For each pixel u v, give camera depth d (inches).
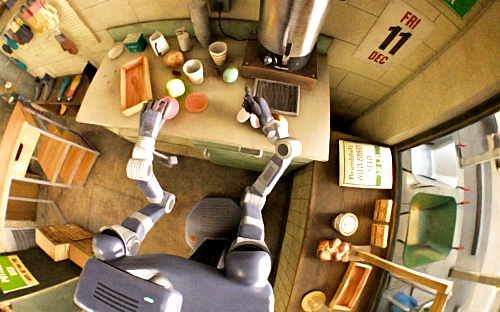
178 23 29.22
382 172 34.75
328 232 35.45
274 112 28.31
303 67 26.94
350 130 58.38
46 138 45.77
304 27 17.57
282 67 25.45
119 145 64.32
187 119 28.44
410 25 17.43
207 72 30.46
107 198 59.56
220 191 60.75
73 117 63.50
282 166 22.58
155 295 7.57
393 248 32.17
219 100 29.16
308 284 32.85
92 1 20.30
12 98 44.30
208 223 49.05
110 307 6.29
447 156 43.93
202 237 48.19
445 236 37.04
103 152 63.68
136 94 29.17
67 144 45.28
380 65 29.50
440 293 10.40
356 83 38.04
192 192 60.62
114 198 59.64
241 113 27.61
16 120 26.17
